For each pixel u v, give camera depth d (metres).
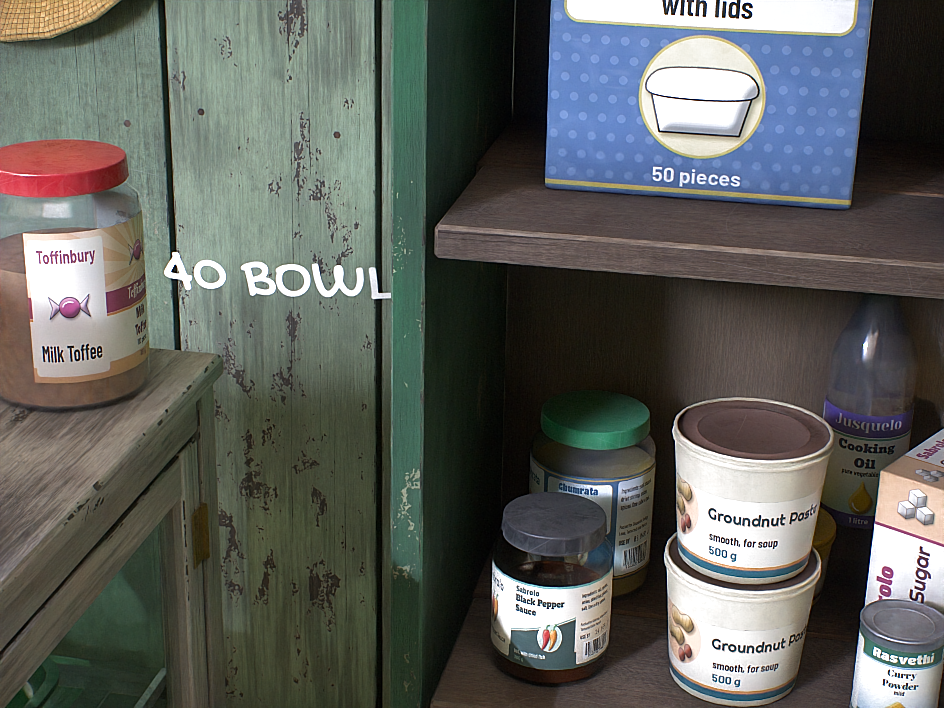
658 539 1.385
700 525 1.118
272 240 1.423
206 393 1.127
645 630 1.249
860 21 1.029
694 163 1.080
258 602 1.555
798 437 1.120
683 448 1.109
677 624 1.159
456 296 1.156
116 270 1.021
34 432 1.010
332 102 1.369
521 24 1.278
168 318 1.468
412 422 1.087
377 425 1.470
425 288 1.055
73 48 1.397
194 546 1.133
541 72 1.288
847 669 1.204
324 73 1.361
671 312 1.335
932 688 1.114
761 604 1.117
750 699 1.151
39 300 1.008
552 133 1.093
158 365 1.114
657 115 1.072
